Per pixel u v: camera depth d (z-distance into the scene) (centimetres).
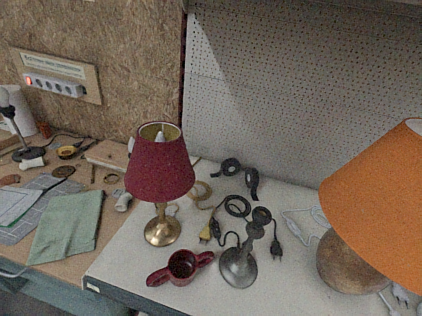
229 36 61.6
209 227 60.1
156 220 59.2
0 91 76.3
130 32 77.4
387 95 59.4
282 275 52.8
